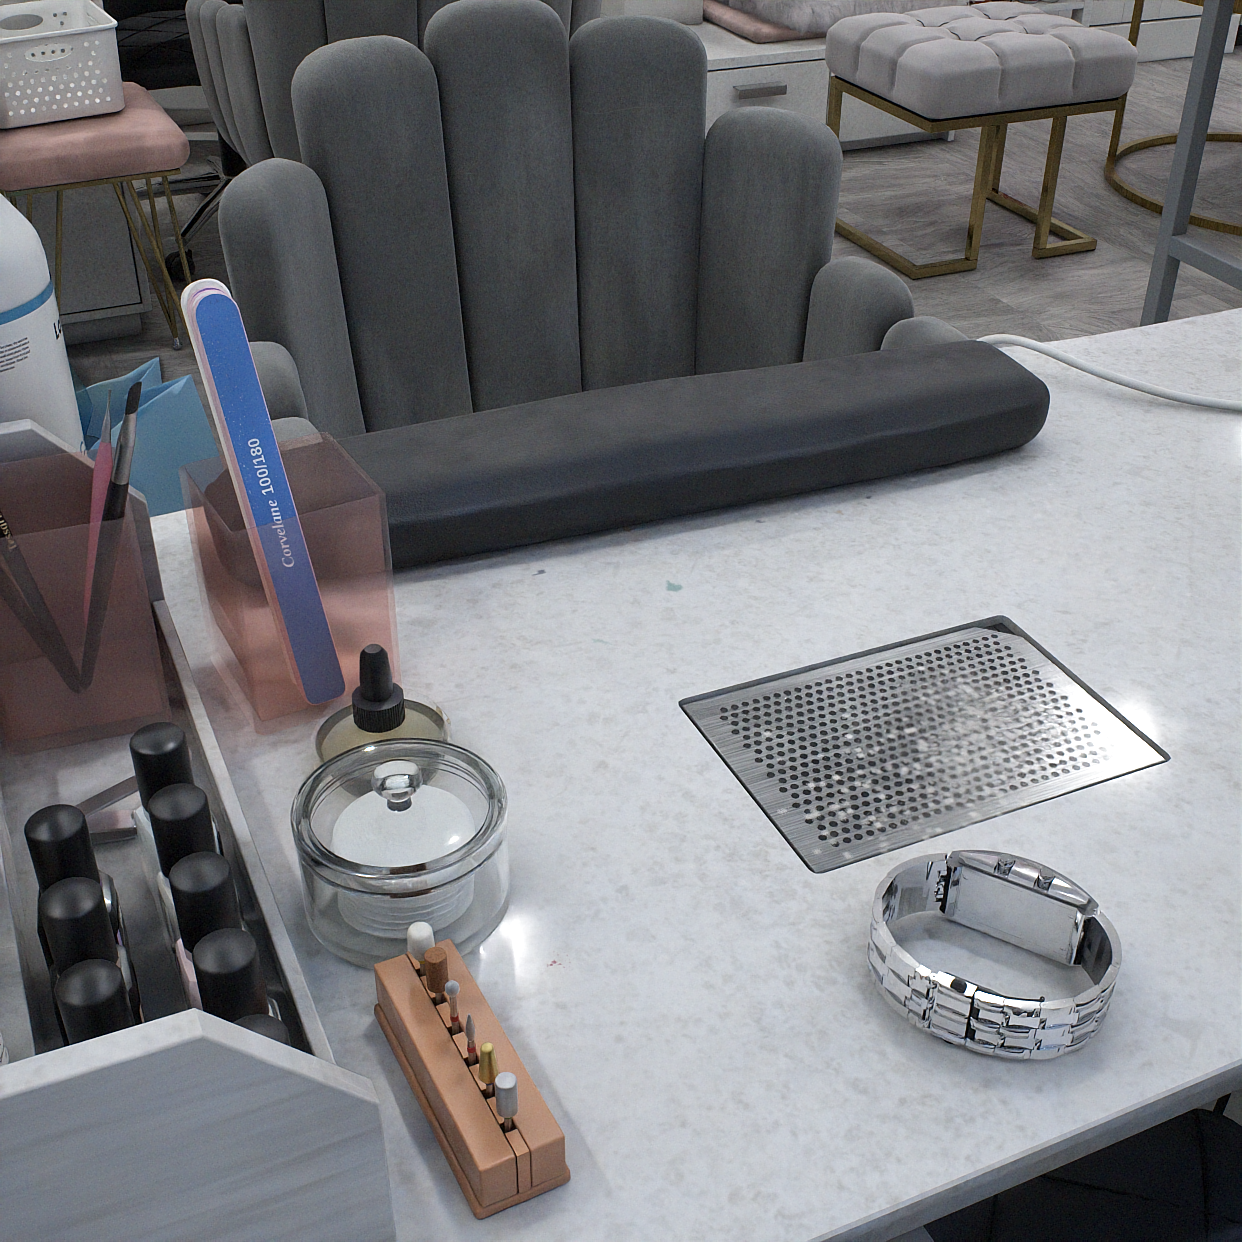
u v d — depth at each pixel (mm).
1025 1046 505
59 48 2508
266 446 640
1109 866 591
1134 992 537
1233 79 4579
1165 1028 523
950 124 3003
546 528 769
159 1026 365
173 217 2447
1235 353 999
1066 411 924
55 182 2274
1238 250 3342
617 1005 530
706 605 741
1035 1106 495
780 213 1421
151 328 2920
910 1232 521
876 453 821
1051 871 537
